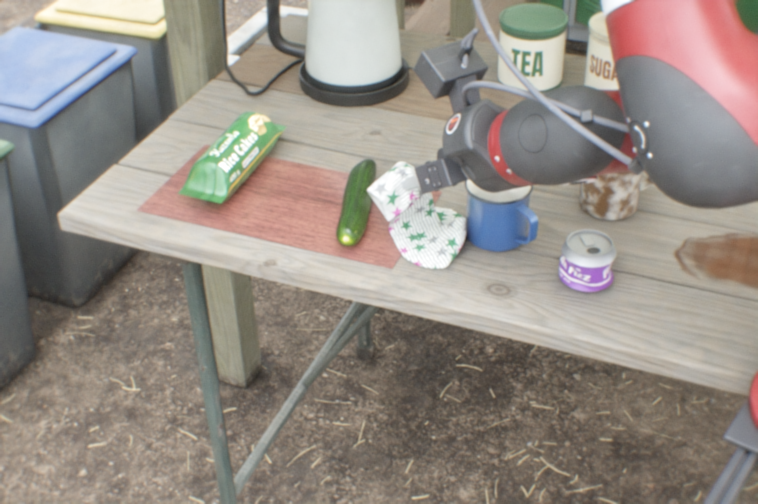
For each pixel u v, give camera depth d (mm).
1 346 2206
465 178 1176
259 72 1785
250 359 2218
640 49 877
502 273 1319
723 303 1260
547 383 2231
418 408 2181
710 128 853
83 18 2527
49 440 2132
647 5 870
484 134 1104
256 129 1501
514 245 1350
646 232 1382
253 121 1510
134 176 1526
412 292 1292
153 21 2482
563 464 2046
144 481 2037
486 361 2290
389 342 2348
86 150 2315
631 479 2011
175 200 1469
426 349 2328
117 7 2550
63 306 2482
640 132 894
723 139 852
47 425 2166
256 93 1707
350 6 1604
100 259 2487
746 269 1312
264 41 1884
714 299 1267
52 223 2305
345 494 2000
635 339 1212
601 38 1619
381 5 1624
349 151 1568
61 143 2223
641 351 1196
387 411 2175
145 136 2674
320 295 2490
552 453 2070
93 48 2367
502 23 1659
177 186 1498
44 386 2262
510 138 1061
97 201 1475
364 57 1646
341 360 2304
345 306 2454
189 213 1442
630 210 1401
